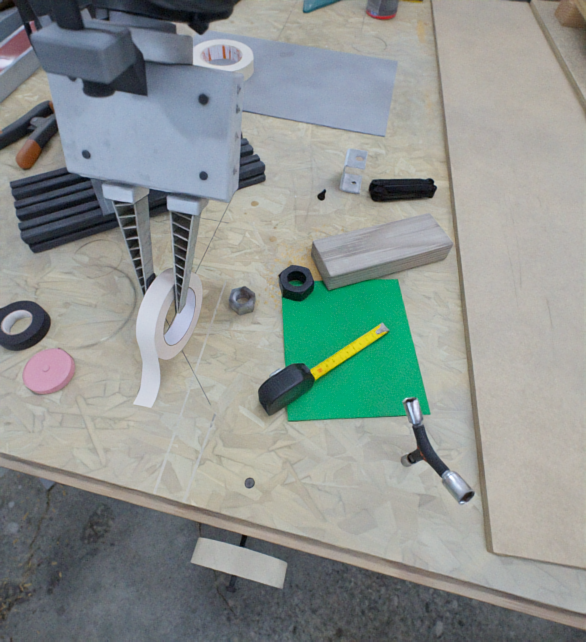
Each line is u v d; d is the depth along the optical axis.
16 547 1.125
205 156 0.264
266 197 0.551
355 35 0.813
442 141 0.636
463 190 0.558
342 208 0.546
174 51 0.230
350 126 0.642
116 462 0.361
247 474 0.360
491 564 0.331
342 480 0.361
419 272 0.492
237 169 0.293
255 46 0.767
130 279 0.469
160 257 0.488
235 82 0.242
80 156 0.275
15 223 0.507
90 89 0.197
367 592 1.104
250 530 0.353
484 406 0.391
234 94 0.245
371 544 0.335
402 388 0.406
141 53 0.219
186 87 0.240
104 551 1.129
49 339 0.423
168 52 0.228
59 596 1.071
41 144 0.578
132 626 1.044
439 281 0.486
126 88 0.233
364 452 0.375
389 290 0.471
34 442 0.367
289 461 0.368
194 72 0.234
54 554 1.120
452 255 0.509
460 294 0.477
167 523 1.172
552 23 0.829
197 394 0.398
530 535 0.333
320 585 1.108
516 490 0.351
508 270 0.484
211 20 0.223
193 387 0.402
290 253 0.500
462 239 0.509
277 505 0.348
